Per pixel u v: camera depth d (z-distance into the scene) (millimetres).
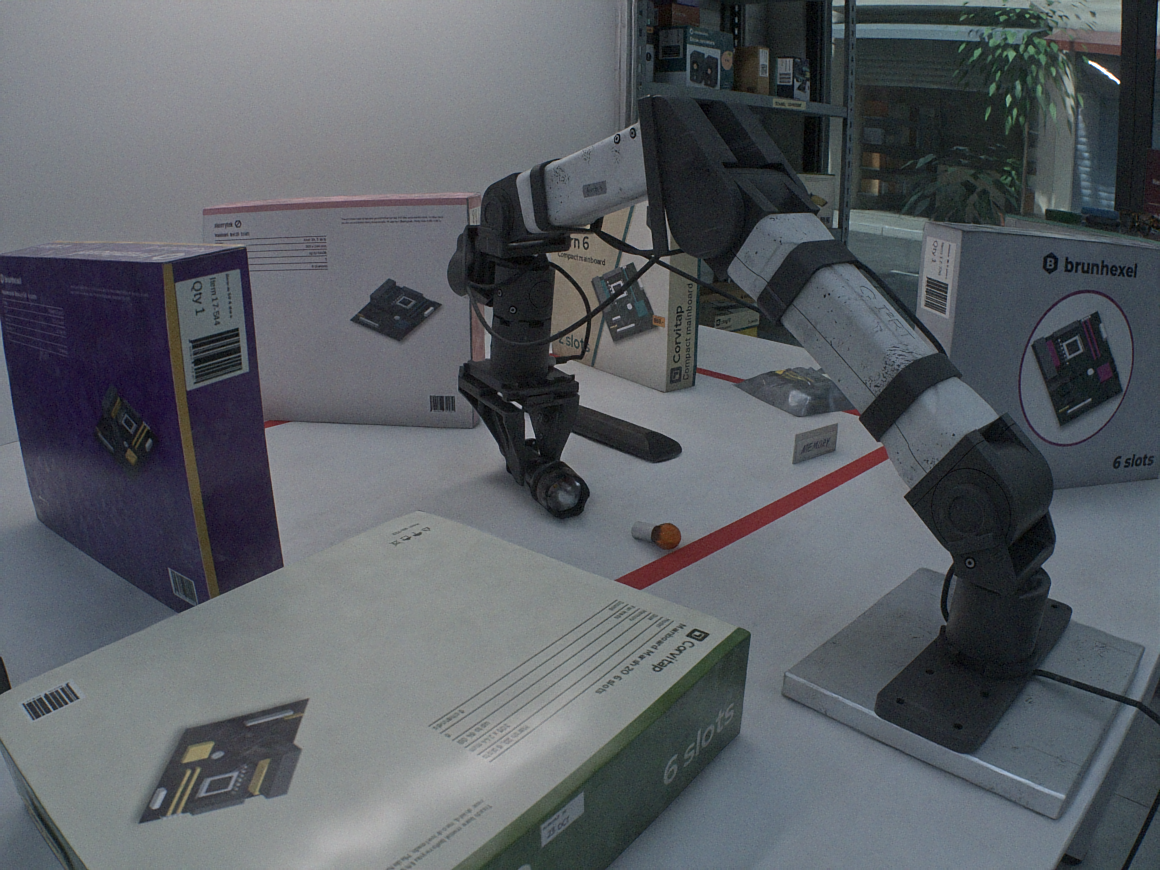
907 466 505
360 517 771
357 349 984
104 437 583
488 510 792
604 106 1528
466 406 995
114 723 360
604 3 1459
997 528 459
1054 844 380
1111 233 1431
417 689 409
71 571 642
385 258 945
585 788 352
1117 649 522
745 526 765
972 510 470
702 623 475
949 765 444
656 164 584
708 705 442
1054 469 832
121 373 540
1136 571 663
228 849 294
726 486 852
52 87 858
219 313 528
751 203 550
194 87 1000
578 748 372
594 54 1477
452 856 305
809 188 2288
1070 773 409
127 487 582
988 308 755
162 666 410
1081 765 414
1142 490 837
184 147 1017
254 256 958
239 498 570
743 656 467
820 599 642
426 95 1263
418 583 511
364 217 931
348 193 1218
